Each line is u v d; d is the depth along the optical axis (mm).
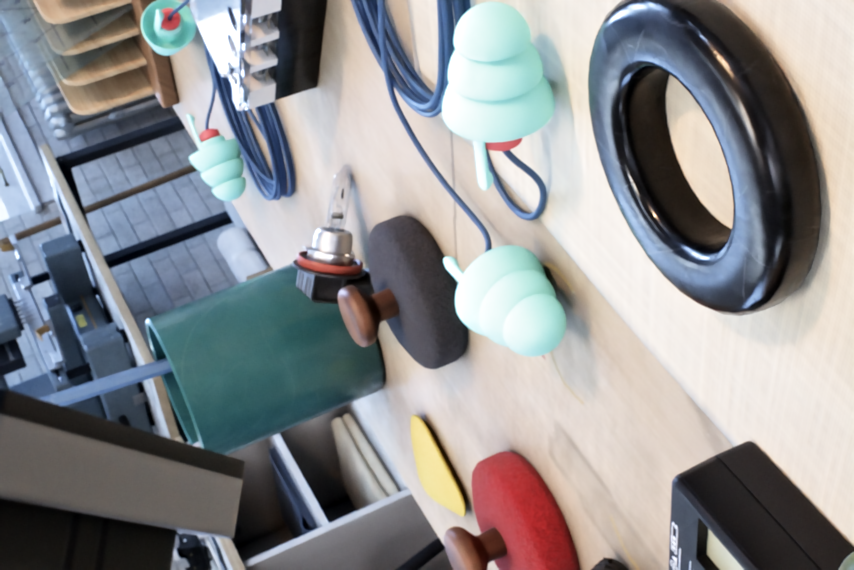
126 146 4264
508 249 414
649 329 371
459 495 606
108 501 98
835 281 280
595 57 310
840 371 291
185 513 108
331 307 645
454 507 614
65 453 93
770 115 263
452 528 514
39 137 5214
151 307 4561
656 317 364
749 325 320
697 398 359
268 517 3805
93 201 4944
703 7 274
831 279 281
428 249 511
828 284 283
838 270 278
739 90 264
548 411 471
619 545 455
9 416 87
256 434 648
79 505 95
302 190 683
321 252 585
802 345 301
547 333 398
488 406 532
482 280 409
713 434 360
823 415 304
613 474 436
